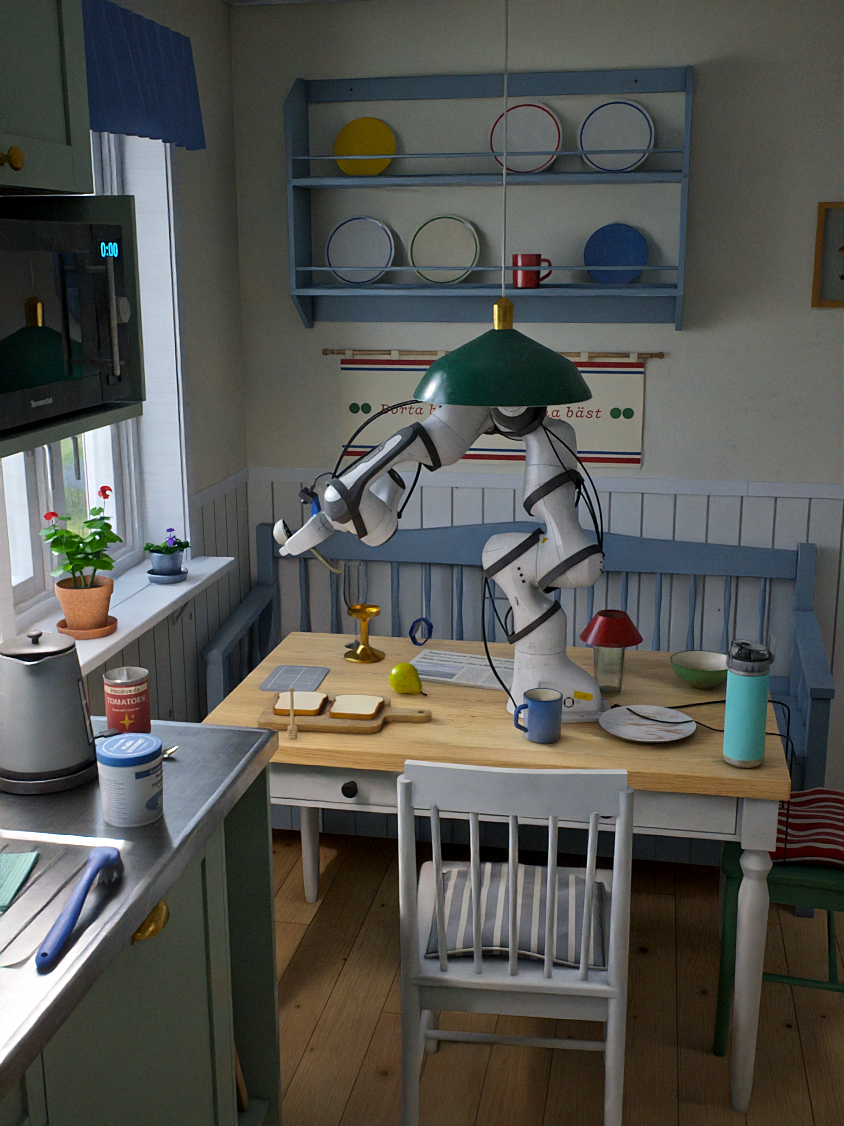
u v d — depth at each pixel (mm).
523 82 3402
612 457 3606
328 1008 2871
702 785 2333
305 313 3598
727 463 3554
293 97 3400
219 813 1882
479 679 2837
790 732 3326
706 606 3663
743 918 2409
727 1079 2618
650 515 3632
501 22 3392
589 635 2883
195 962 1942
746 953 2421
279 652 3062
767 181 3357
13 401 1662
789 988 2941
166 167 3128
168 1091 1851
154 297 3208
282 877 3478
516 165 3427
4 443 1640
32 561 2843
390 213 3570
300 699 2648
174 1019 1863
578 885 2444
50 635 1962
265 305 3704
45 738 1902
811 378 3455
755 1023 2464
